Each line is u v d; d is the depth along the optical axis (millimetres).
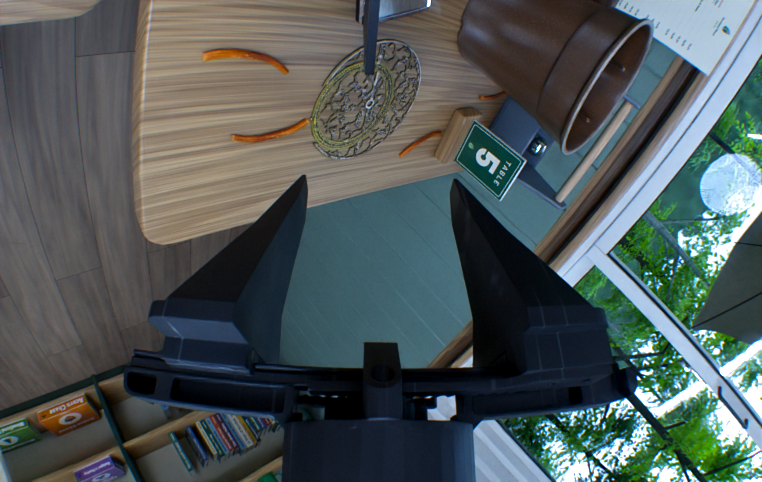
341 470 79
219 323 96
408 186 1065
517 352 105
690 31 405
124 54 763
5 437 1090
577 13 279
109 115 843
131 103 868
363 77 336
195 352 106
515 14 310
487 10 329
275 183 362
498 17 322
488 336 131
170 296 98
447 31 360
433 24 340
